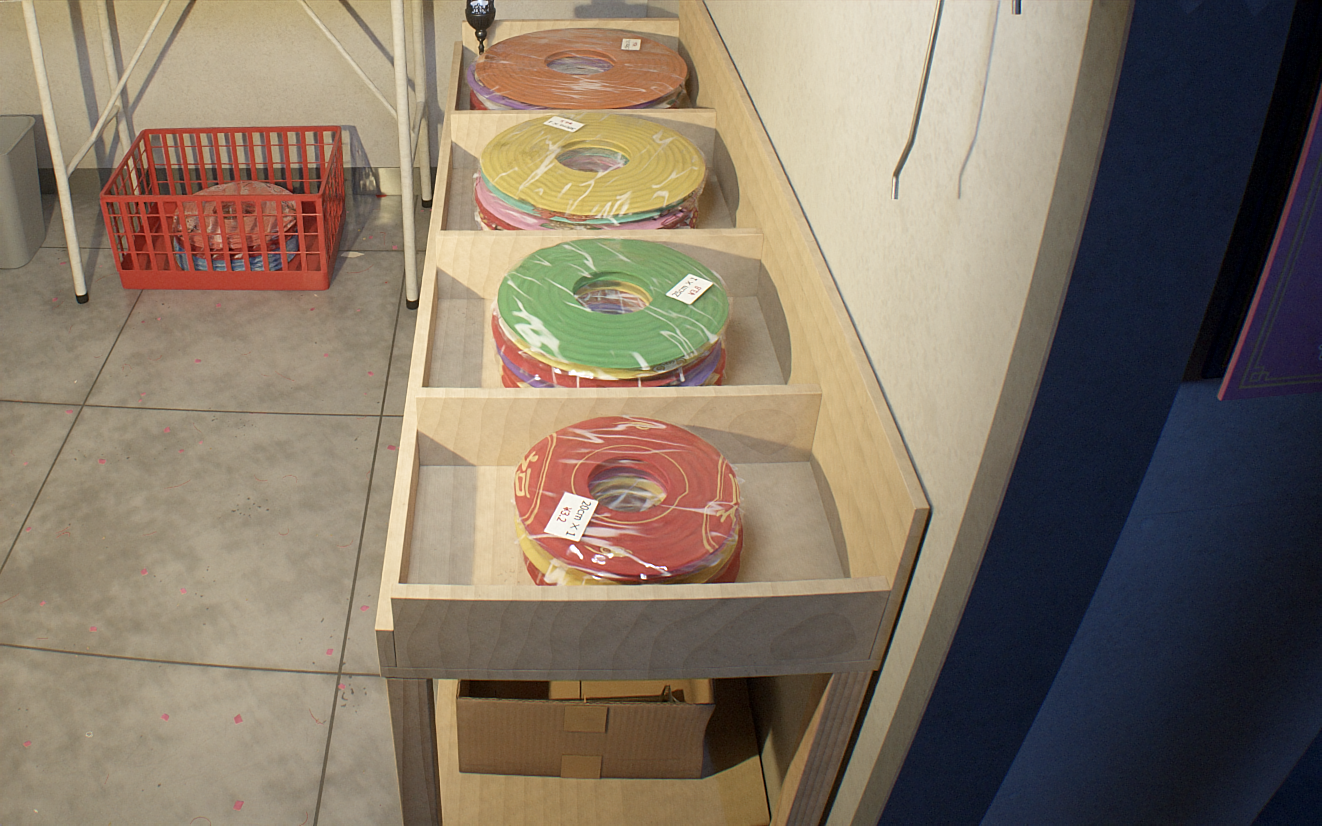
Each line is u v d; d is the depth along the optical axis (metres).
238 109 2.774
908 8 0.821
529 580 0.937
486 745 1.213
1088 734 0.804
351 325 2.330
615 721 1.171
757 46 1.381
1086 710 0.788
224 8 2.656
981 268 0.683
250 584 1.683
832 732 0.873
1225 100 0.505
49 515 1.824
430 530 0.999
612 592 0.811
